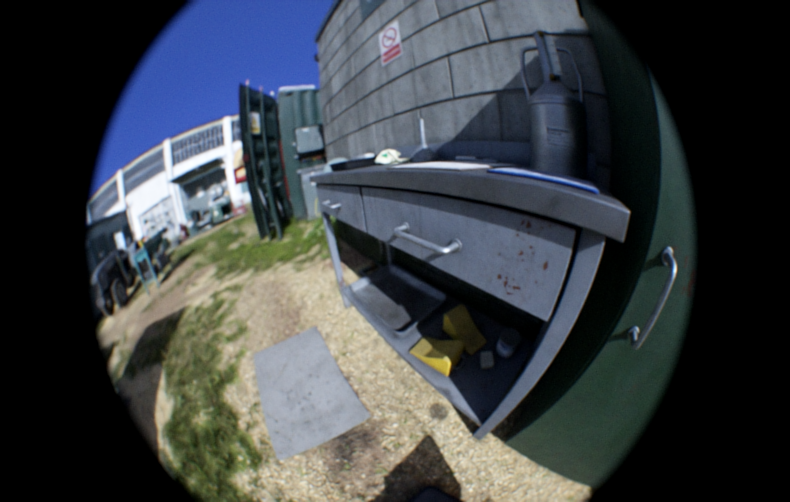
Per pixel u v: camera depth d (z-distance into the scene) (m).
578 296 0.175
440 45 0.583
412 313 0.980
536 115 0.313
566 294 0.192
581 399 0.164
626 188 0.160
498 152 0.599
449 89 0.676
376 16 0.726
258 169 2.363
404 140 1.029
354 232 2.043
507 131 0.564
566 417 0.187
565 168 0.296
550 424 0.223
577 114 0.225
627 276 0.129
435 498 0.259
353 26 0.919
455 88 0.651
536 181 0.190
